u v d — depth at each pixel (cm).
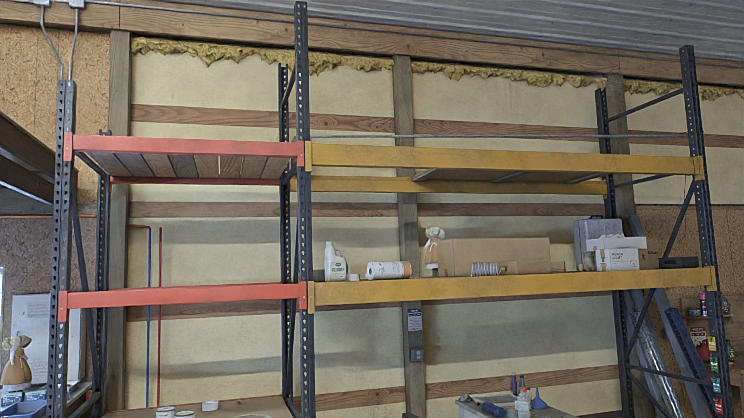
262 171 397.7
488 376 496.4
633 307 508.1
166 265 428.8
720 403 393.0
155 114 440.3
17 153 284.8
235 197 450.8
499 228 518.7
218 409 369.0
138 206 427.8
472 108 526.7
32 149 307.0
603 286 374.6
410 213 479.0
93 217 396.3
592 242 428.4
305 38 334.3
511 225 522.9
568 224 541.8
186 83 451.0
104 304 283.8
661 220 557.1
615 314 501.1
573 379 521.0
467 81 528.9
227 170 381.8
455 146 516.2
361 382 462.0
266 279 449.8
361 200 482.3
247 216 451.3
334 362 457.5
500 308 508.5
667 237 556.6
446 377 484.5
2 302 380.5
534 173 449.1
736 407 554.9
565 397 516.6
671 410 453.8
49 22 409.6
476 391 490.7
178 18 437.7
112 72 421.8
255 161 355.3
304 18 335.7
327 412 450.5
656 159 402.0
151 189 432.6
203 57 451.7
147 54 444.8
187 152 305.6
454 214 506.4
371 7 466.0
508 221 522.5
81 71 427.2
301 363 311.0
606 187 511.5
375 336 470.5
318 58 478.0
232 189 450.9
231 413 356.9
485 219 515.6
